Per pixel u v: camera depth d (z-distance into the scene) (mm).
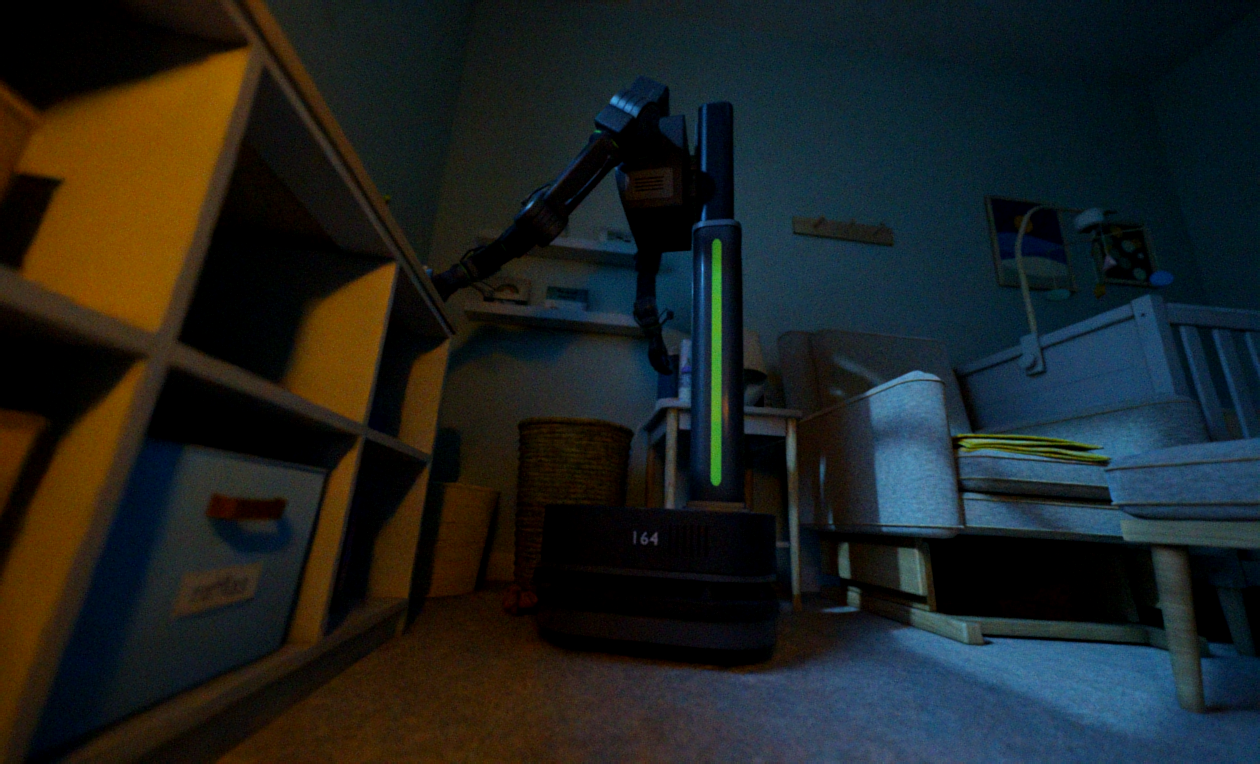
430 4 1815
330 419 565
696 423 972
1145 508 789
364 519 924
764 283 2167
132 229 349
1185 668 747
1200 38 2545
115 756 335
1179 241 2541
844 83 2551
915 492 1107
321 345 672
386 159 1532
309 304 685
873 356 1849
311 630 582
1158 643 1182
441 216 2052
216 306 668
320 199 590
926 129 2538
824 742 535
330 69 1193
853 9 2436
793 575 1389
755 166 2334
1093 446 1137
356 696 601
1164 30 2510
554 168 2186
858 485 1325
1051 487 1108
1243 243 2360
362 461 951
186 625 413
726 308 1021
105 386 320
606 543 827
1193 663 744
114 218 349
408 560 915
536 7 2418
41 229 341
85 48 381
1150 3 2391
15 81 367
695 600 775
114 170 359
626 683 691
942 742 557
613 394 1942
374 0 1391
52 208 346
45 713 314
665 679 717
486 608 1183
